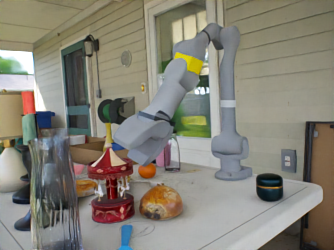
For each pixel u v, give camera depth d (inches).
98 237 21.18
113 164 23.84
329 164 68.02
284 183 32.17
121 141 24.49
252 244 20.53
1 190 34.52
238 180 34.42
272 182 25.99
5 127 32.64
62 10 157.18
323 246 67.73
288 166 76.84
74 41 167.65
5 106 32.85
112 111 123.36
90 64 158.49
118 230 22.20
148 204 23.67
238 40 34.46
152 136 25.82
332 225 66.61
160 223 23.09
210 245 19.08
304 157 71.64
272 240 76.63
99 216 23.81
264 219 22.76
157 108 25.94
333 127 67.18
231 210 25.03
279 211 24.22
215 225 22.15
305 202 26.92
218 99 92.52
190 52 27.17
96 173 23.36
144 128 24.50
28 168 23.88
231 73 34.57
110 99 134.32
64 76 183.84
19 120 33.65
